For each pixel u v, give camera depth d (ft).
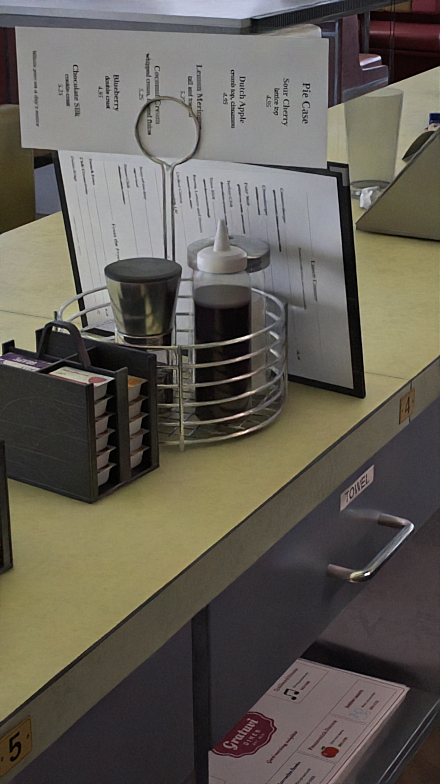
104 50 4.160
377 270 5.829
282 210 4.364
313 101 3.999
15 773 2.974
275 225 4.407
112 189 4.738
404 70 24.917
